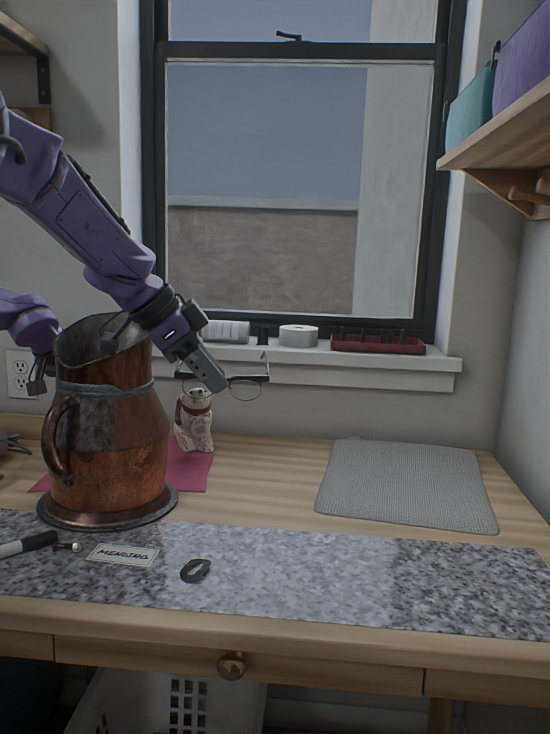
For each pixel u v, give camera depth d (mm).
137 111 1340
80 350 954
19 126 474
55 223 570
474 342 1261
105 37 1199
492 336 1254
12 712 1248
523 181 1094
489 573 783
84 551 802
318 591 729
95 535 846
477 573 782
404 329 1351
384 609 697
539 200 1015
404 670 691
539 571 793
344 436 1331
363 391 1305
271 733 1480
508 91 712
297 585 740
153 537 846
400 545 849
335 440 1301
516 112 660
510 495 1039
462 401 1290
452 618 684
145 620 662
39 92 1226
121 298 742
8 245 1308
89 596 702
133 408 867
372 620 676
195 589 723
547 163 1003
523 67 659
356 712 1472
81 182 568
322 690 1476
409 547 844
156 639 657
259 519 915
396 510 962
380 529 896
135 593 711
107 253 668
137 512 889
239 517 919
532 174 1090
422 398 1296
